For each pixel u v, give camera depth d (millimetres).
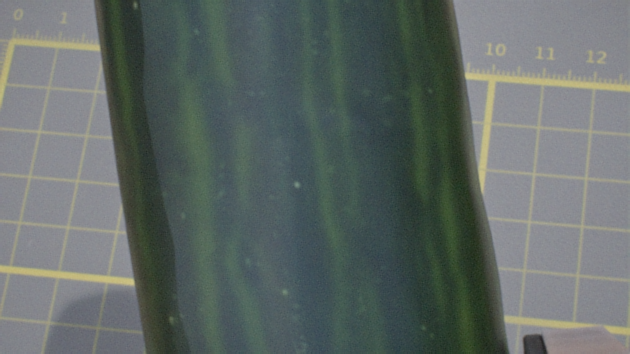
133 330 311
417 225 155
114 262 317
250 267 150
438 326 154
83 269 317
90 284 316
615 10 324
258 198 151
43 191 324
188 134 153
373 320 151
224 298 151
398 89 157
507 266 307
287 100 152
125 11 159
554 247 307
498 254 308
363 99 155
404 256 154
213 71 153
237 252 151
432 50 161
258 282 150
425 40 161
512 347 301
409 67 159
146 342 161
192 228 153
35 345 312
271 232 150
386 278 152
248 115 152
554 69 321
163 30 155
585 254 306
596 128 315
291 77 153
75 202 322
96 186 323
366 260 152
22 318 315
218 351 151
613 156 313
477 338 157
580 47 322
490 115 319
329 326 150
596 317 302
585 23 324
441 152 159
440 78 161
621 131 315
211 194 152
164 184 155
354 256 152
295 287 150
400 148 156
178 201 154
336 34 155
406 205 155
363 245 152
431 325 153
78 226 320
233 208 151
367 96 155
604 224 308
